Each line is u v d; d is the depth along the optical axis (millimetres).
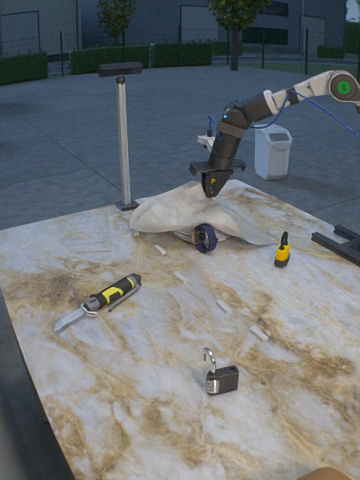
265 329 774
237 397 624
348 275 938
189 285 912
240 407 605
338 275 940
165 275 949
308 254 1030
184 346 735
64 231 1154
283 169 3860
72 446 533
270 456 521
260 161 3960
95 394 627
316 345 728
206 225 1019
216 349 727
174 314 820
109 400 617
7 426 872
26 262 999
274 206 1306
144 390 638
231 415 591
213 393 625
